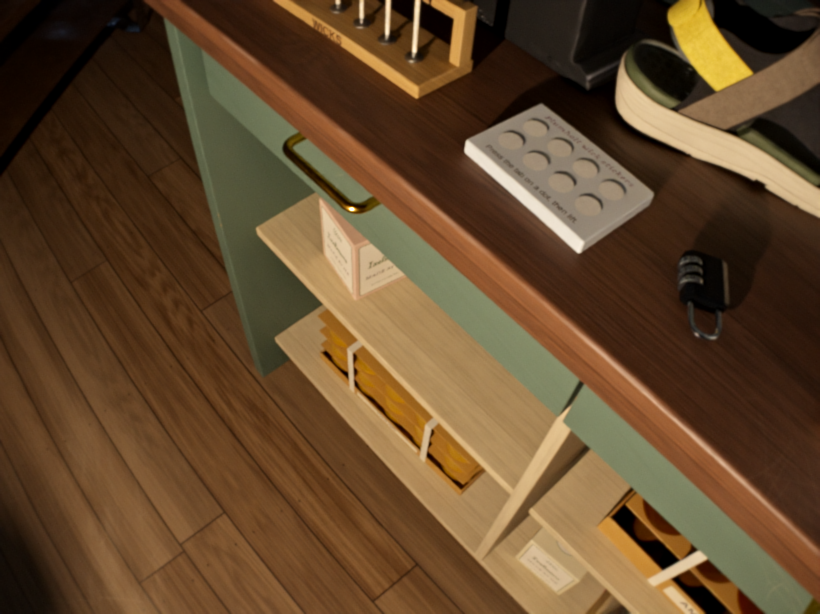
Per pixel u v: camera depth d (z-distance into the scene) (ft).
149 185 5.462
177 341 4.590
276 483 4.034
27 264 4.917
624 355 1.176
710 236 1.360
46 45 5.854
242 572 3.689
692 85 1.488
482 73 1.644
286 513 3.925
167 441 4.146
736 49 1.263
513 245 1.314
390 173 1.423
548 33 1.604
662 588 2.348
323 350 4.084
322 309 4.347
